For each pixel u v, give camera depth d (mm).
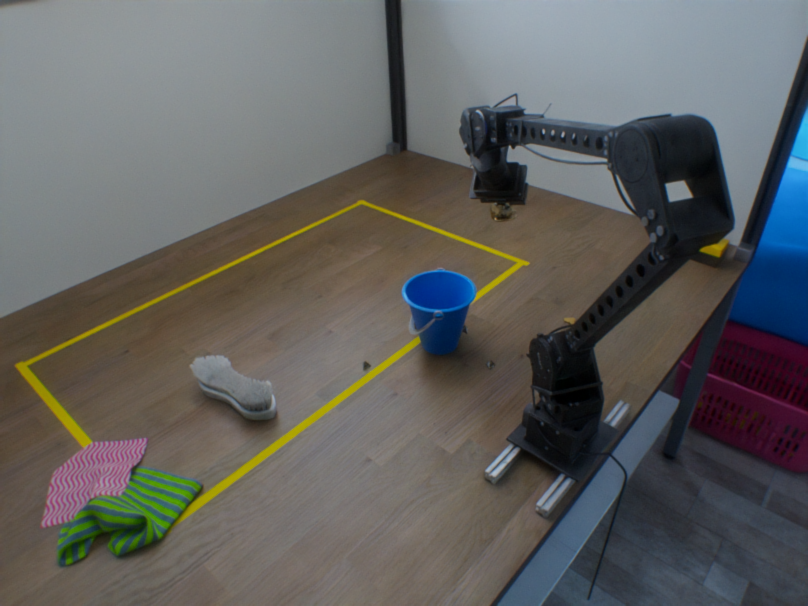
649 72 1441
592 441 936
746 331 2073
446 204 1758
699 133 551
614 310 702
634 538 1687
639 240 1533
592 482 1584
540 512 852
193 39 1441
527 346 1184
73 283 1443
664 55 1398
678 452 1944
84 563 812
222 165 1642
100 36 1277
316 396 1084
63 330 1287
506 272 1423
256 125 1677
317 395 1086
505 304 1310
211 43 1480
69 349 1228
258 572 795
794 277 1925
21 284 1348
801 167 3053
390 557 808
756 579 1563
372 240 1584
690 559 1623
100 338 1257
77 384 1134
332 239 1598
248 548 826
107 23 1277
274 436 1004
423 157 2095
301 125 1801
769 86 1274
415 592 765
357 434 1002
